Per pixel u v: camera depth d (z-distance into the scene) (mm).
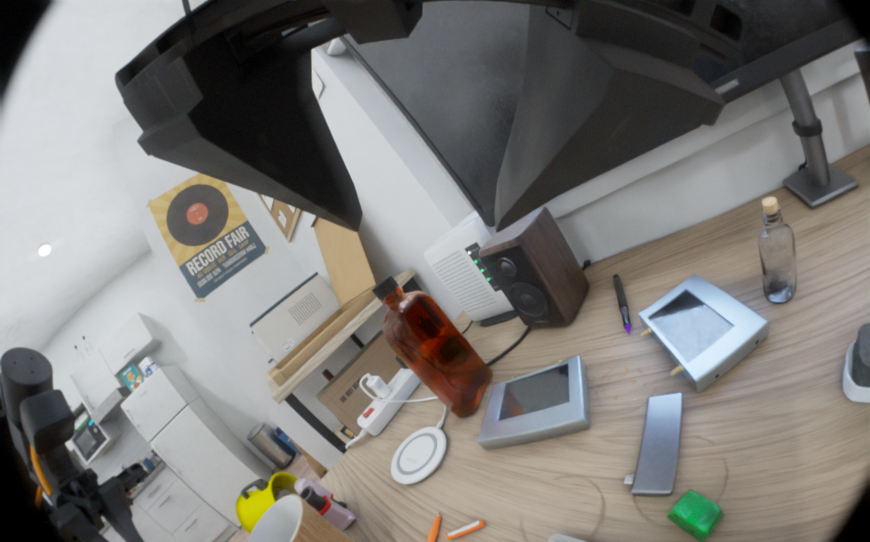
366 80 619
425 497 246
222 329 1014
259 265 1221
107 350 1160
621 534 106
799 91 94
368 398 689
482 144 256
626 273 371
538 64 58
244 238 1198
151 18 444
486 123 241
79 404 732
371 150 640
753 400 106
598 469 168
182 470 1159
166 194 938
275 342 822
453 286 548
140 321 1492
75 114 382
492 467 240
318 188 80
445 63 223
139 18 383
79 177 630
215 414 1896
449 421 355
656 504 108
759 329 127
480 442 263
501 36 183
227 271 1101
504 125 233
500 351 436
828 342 66
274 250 1293
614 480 149
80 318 1106
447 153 283
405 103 272
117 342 1263
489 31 184
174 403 1350
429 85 246
